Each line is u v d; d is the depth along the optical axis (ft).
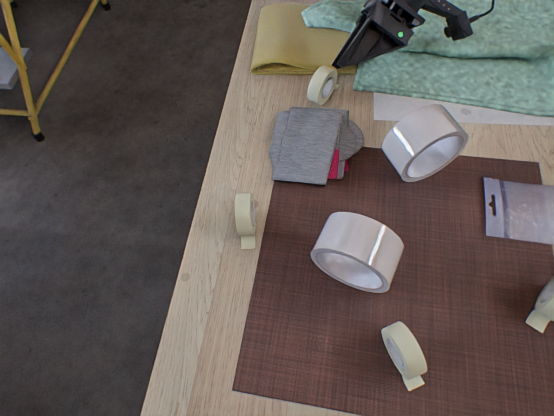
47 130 5.832
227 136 2.053
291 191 1.859
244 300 1.640
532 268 1.593
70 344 4.320
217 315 1.620
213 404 1.466
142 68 6.276
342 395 1.439
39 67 6.504
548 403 1.371
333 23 2.237
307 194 1.844
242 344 1.553
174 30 6.642
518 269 1.596
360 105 2.071
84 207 5.140
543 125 1.913
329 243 1.420
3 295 4.660
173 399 1.486
